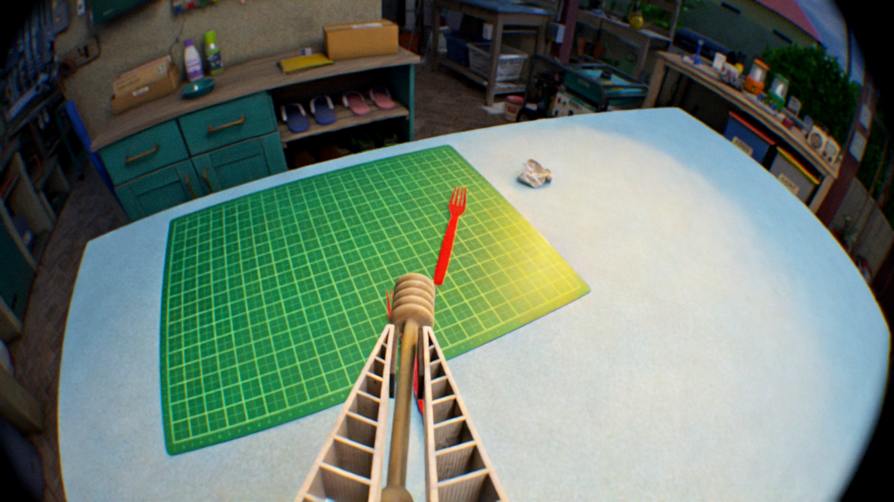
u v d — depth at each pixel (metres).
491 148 0.762
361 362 0.401
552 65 2.124
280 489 0.294
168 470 0.282
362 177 0.660
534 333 0.440
